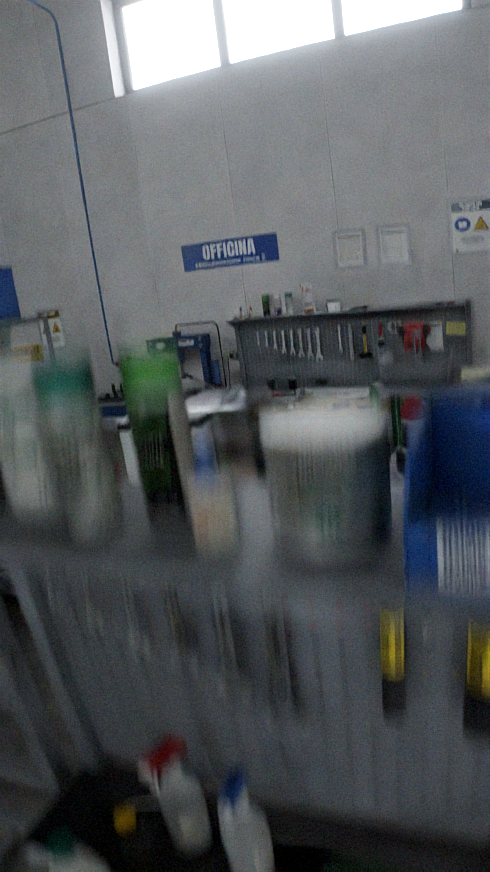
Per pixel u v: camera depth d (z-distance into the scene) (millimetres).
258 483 702
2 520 653
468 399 553
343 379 4792
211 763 945
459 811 789
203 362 4902
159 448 572
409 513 422
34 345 5844
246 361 5040
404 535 411
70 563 532
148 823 930
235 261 4787
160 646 874
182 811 831
